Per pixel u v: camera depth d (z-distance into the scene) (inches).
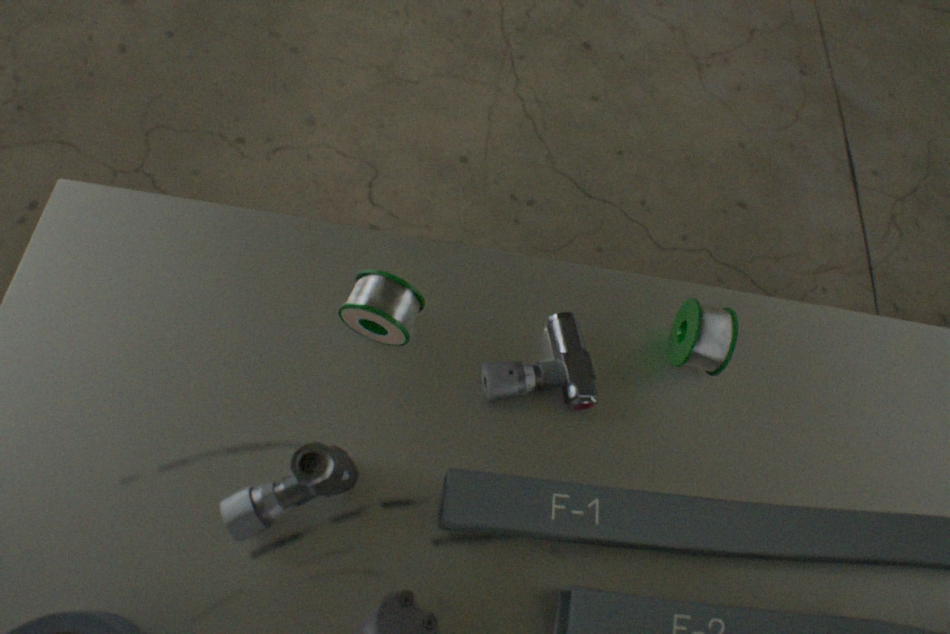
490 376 21.26
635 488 21.78
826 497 22.61
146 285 22.22
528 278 24.59
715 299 25.44
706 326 22.10
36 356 20.58
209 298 22.38
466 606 19.47
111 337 21.27
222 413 20.81
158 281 22.35
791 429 23.55
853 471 23.19
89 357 20.87
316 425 21.09
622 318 24.46
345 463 19.04
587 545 20.76
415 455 21.16
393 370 22.26
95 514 18.89
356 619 18.86
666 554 20.99
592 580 20.32
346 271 23.58
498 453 21.59
